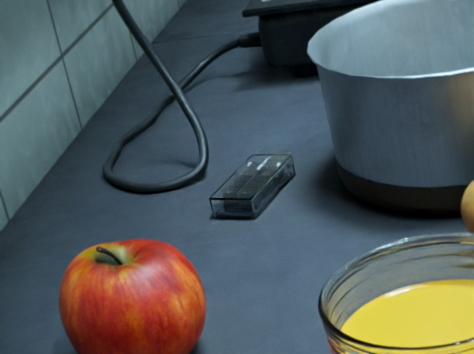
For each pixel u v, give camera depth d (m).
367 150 0.658
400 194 0.655
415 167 0.643
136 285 0.540
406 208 0.658
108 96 0.963
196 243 0.689
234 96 0.905
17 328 0.637
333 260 0.638
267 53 0.899
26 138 0.808
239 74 0.949
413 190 0.650
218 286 0.637
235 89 0.919
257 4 0.887
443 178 0.640
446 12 0.750
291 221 0.691
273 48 0.894
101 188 0.792
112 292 0.540
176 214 0.731
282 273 0.636
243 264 0.654
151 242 0.569
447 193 0.643
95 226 0.738
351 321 0.400
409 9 0.749
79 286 0.548
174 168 0.798
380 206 0.672
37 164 0.821
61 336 0.620
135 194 0.771
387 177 0.656
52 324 0.634
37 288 0.676
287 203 0.714
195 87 0.942
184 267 0.556
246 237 0.684
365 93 0.639
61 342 0.614
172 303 0.544
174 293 0.545
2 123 0.775
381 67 0.756
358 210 0.687
